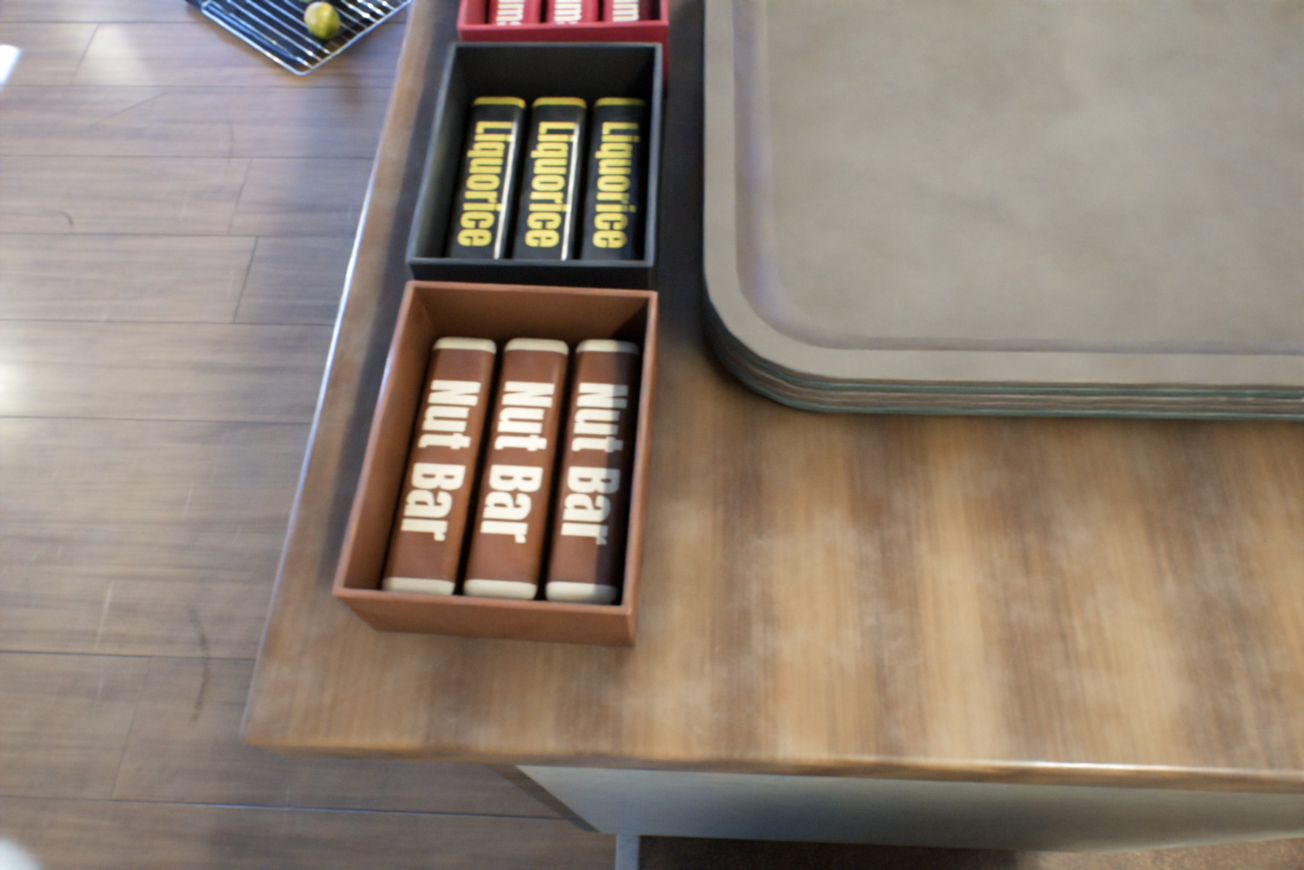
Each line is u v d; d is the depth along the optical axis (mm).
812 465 357
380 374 384
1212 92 408
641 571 334
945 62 423
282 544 1337
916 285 364
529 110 445
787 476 355
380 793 1171
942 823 712
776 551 341
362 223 424
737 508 350
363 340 392
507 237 392
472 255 384
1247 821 594
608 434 342
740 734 311
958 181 389
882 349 345
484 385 355
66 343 1519
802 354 328
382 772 1183
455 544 325
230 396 1460
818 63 425
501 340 380
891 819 695
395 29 1859
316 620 334
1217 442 356
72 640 1280
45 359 1505
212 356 1497
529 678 322
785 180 392
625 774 488
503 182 403
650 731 312
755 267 365
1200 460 353
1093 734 307
